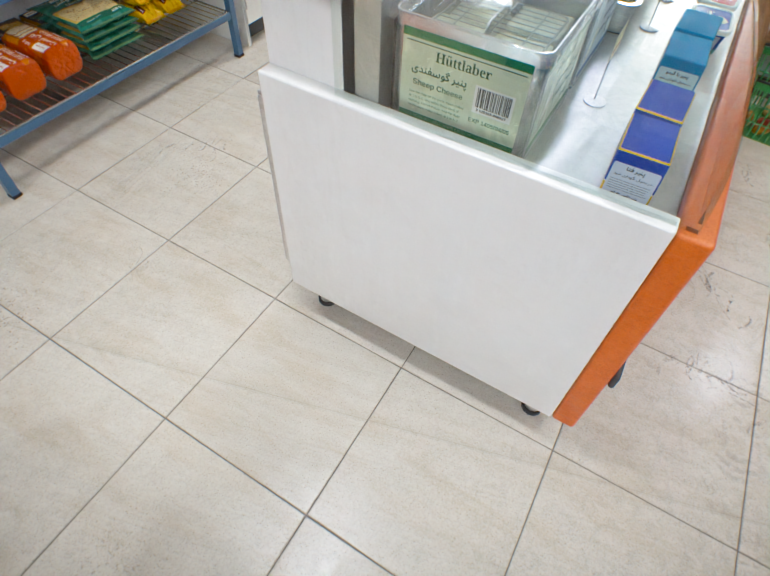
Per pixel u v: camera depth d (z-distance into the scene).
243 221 1.600
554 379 1.025
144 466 1.120
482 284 0.945
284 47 0.860
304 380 1.266
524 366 1.049
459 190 0.821
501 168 0.750
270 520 1.062
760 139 1.990
